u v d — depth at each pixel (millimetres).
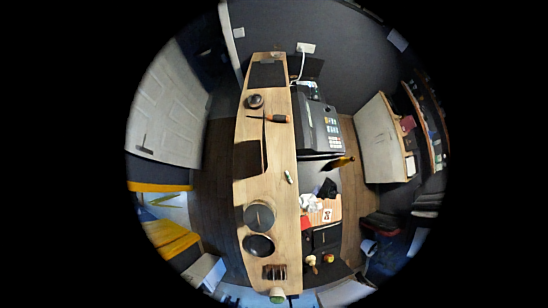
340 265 424
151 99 341
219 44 1011
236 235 1115
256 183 393
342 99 1268
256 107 459
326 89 1106
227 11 189
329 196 621
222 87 1666
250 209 255
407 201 765
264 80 520
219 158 1354
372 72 730
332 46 564
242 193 378
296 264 314
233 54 579
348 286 613
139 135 273
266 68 551
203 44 878
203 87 1365
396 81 707
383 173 1034
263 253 312
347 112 1582
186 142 969
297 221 370
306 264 497
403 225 568
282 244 339
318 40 528
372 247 971
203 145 1351
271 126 455
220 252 988
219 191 1245
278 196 389
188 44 565
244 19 309
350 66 737
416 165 688
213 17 584
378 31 254
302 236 558
